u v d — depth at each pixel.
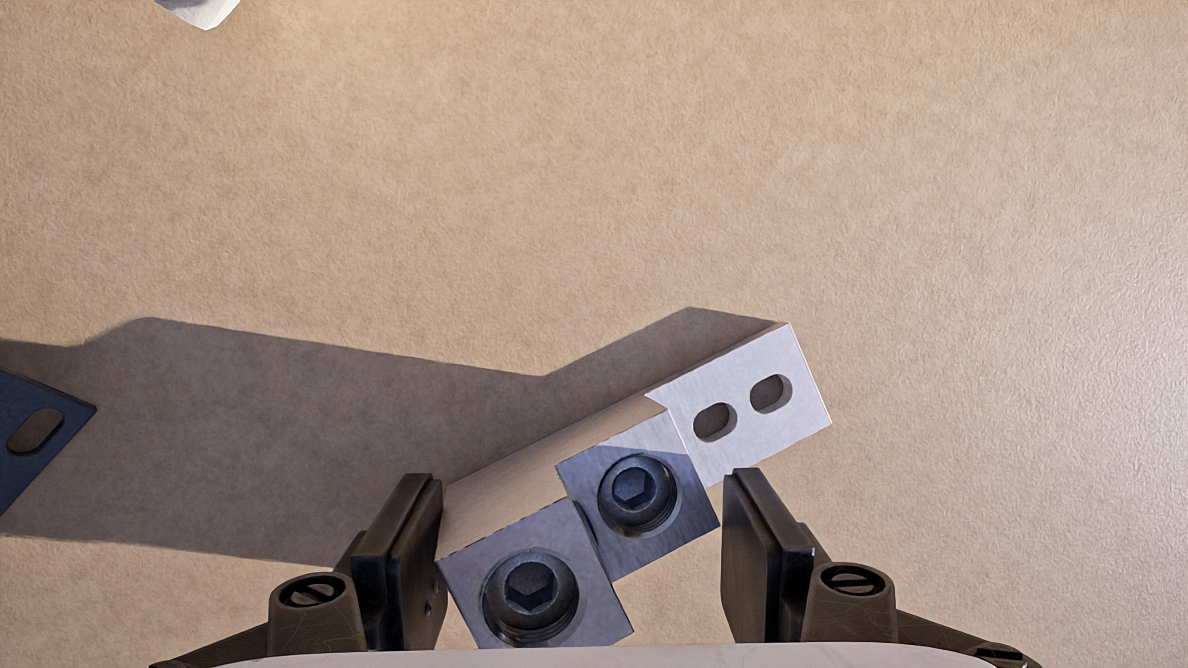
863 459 0.190
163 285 0.160
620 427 0.153
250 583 0.167
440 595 0.148
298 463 0.167
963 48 0.188
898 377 0.190
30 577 0.159
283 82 0.162
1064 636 0.203
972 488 0.196
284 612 0.101
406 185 0.168
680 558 0.183
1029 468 0.198
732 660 0.078
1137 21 0.196
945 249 0.190
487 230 0.171
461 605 0.123
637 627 0.182
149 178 0.158
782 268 0.183
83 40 0.155
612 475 0.156
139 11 0.156
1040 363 0.197
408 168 0.167
